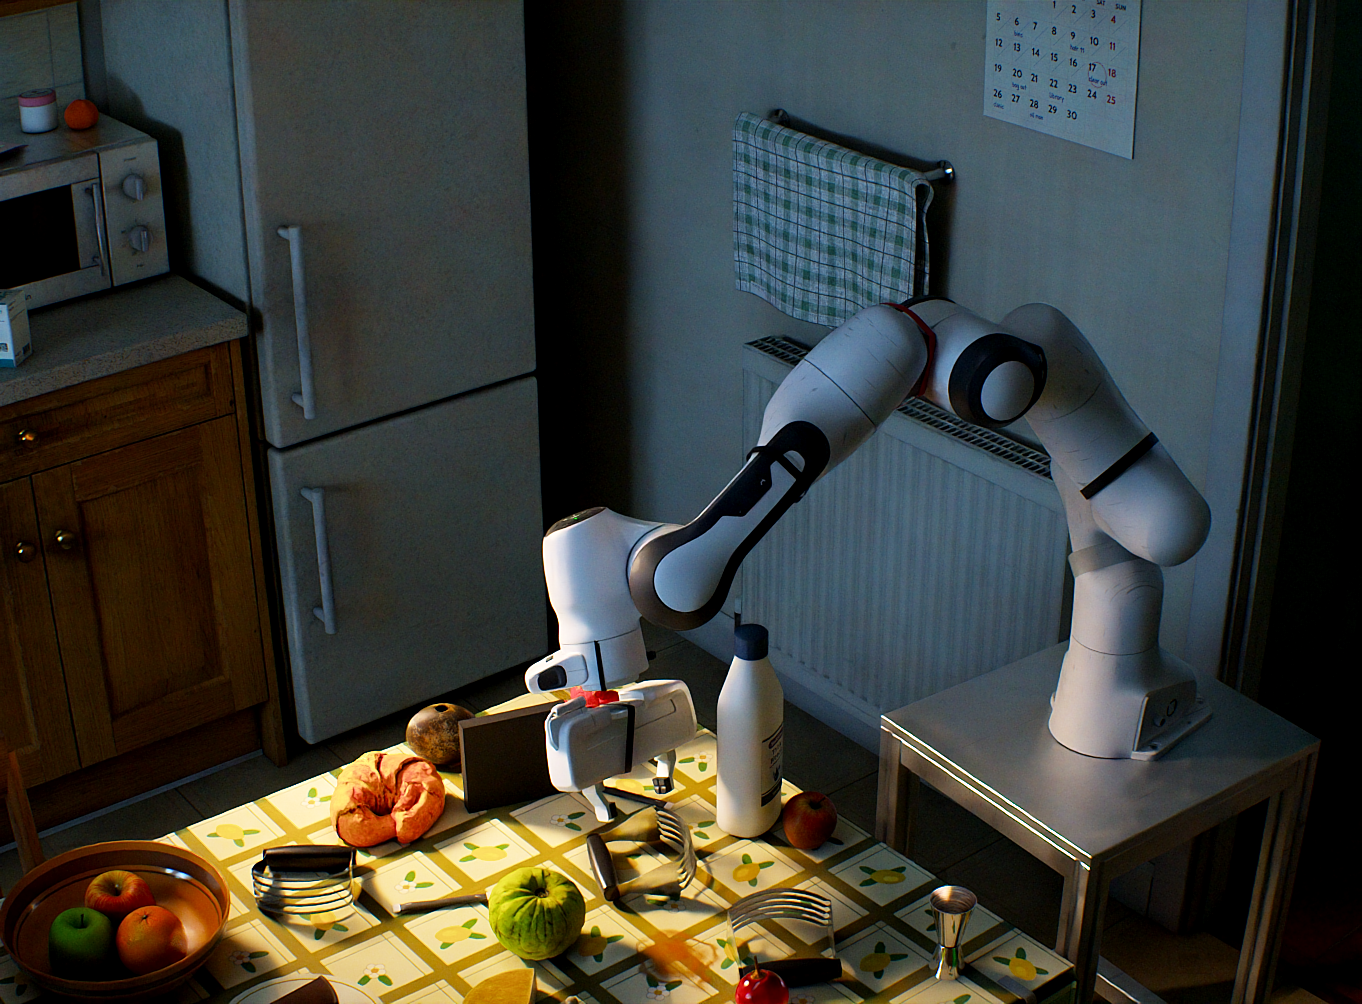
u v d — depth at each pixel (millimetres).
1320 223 3142
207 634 3551
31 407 3172
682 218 3805
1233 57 2697
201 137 3369
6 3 3196
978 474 3216
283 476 3499
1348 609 3631
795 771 3737
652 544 2073
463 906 2164
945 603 3371
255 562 3559
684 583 2057
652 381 4037
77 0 3278
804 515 3613
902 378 2149
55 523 3274
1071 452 2303
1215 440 2913
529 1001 1978
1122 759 2495
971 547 3288
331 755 3792
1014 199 3117
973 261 3230
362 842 2252
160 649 3494
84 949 1990
